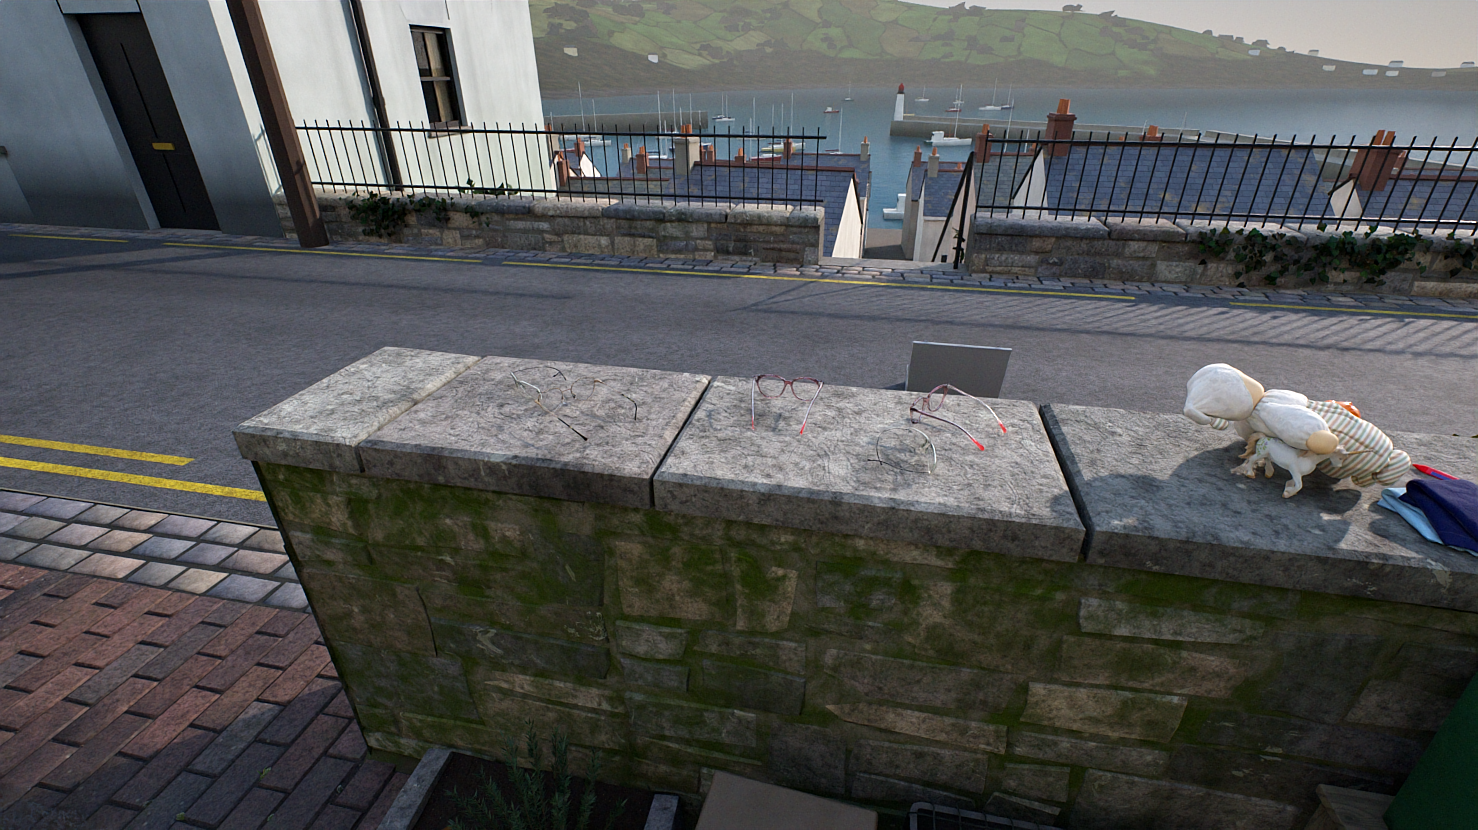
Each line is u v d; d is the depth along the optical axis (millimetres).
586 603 1257
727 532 1112
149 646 1976
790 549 1109
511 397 1323
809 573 1125
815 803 1149
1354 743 1056
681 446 1150
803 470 1079
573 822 1426
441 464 1151
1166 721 1106
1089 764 1190
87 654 1947
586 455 1124
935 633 1126
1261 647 1013
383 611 1394
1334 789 1045
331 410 1272
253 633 2029
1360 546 909
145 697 1814
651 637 1270
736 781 1185
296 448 1204
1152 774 1171
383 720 1581
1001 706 1173
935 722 1217
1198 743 1123
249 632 2025
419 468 1165
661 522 1128
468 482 1157
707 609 1205
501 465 1125
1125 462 1103
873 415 1255
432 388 1377
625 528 1150
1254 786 1139
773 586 1152
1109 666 1081
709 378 1426
